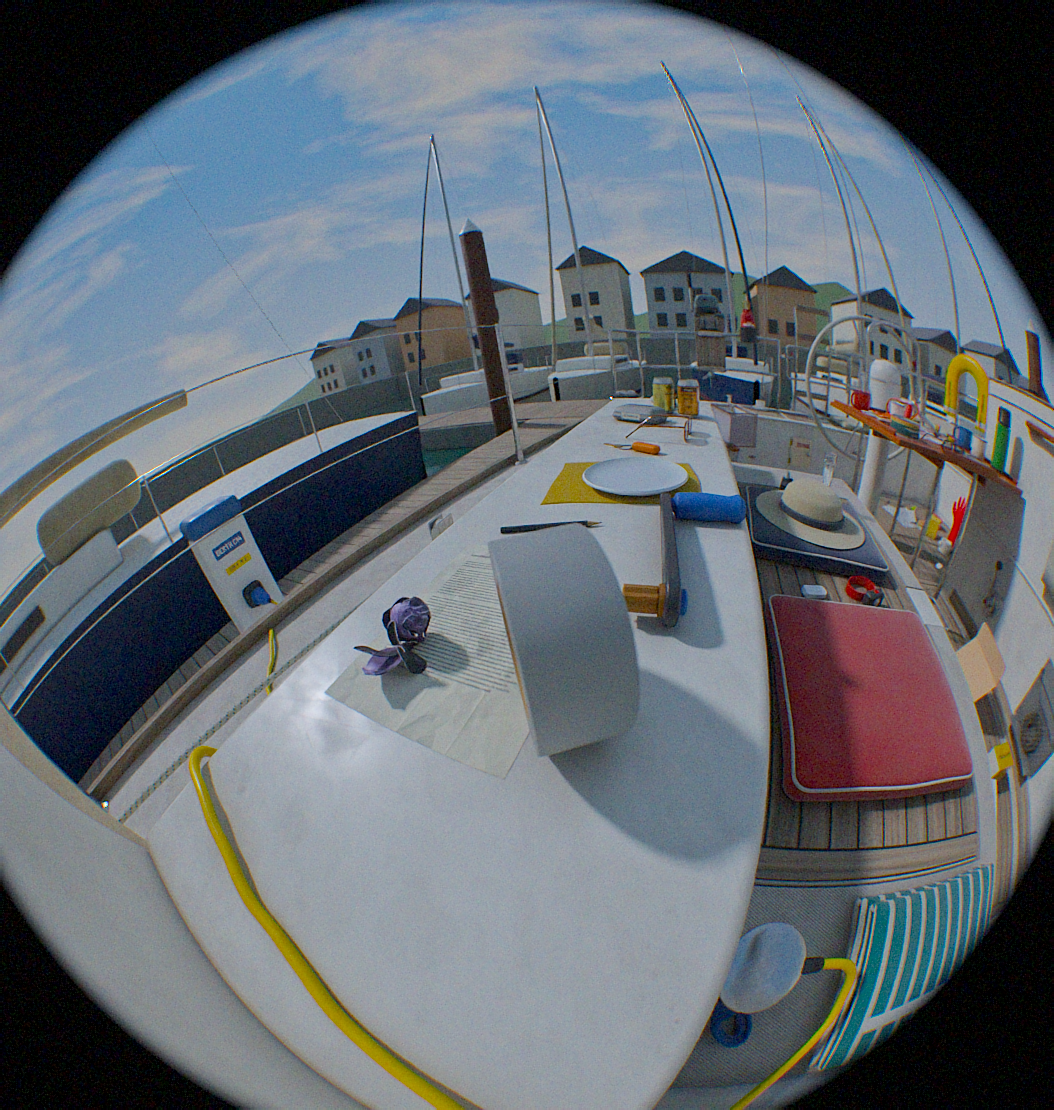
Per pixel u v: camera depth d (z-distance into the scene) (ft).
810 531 2.228
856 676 1.201
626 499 1.623
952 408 3.496
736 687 0.719
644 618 0.971
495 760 0.695
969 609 2.162
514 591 0.502
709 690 0.733
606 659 0.476
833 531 2.160
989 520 1.676
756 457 7.375
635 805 0.562
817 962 0.291
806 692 1.255
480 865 0.512
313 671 0.992
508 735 0.742
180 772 1.470
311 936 0.374
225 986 0.214
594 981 0.306
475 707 0.819
